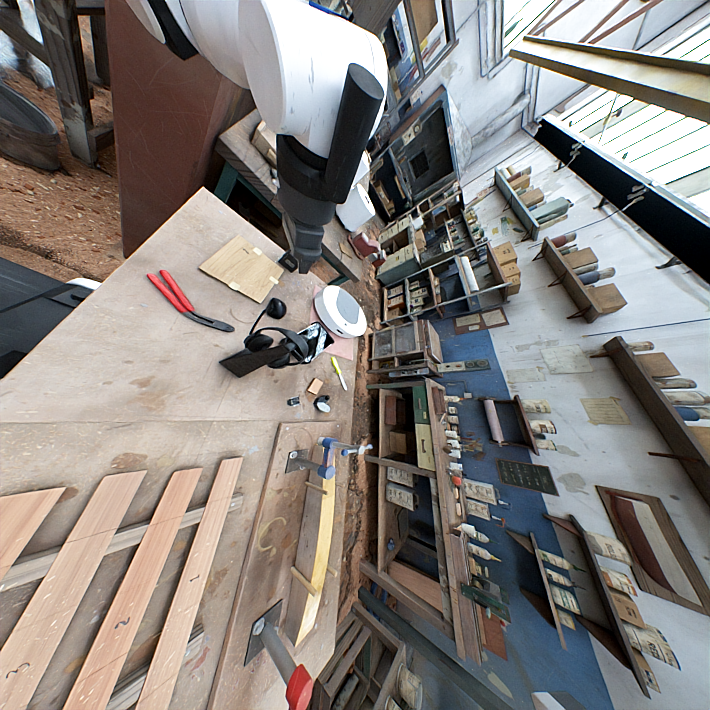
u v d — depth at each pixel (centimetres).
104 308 31.3
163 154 49.0
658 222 151.2
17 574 20.8
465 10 250.0
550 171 276.0
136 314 34.2
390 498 178.3
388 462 178.9
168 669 27.1
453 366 212.8
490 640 143.7
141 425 31.7
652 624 111.9
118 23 32.2
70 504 25.2
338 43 13.5
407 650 156.4
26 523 21.6
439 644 160.1
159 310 36.9
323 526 45.9
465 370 204.5
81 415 27.3
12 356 51.9
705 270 128.7
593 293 173.7
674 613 109.5
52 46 55.1
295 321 65.2
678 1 238.2
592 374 168.0
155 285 36.7
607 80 128.6
